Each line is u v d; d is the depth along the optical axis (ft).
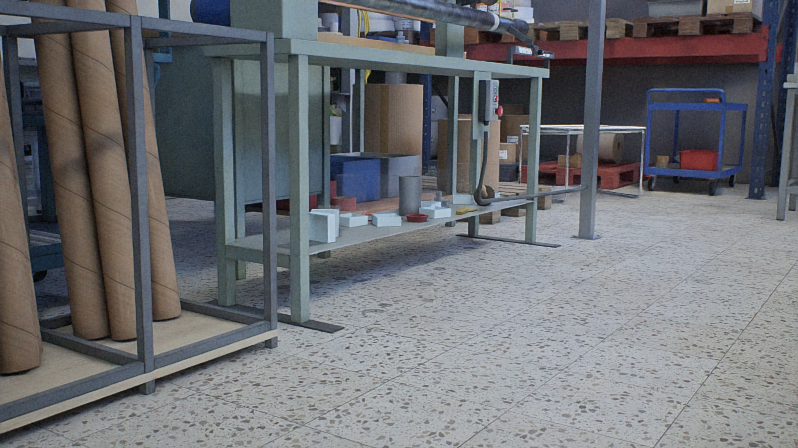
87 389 4.959
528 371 5.951
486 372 5.917
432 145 24.427
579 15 23.276
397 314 7.524
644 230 12.895
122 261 5.963
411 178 9.499
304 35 6.913
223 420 4.959
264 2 6.747
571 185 18.358
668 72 22.019
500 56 20.728
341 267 9.661
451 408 5.204
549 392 5.519
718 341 6.782
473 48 21.154
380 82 27.658
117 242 5.945
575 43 19.522
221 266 7.609
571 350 6.479
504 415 5.097
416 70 9.539
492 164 14.003
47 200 8.768
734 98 21.122
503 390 5.546
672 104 18.415
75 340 5.791
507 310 7.724
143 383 5.355
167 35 8.390
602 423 4.988
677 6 18.268
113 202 5.927
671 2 18.323
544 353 6.391
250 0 6.837
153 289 6.542
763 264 10.186
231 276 7.649
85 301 5.956
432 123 24.323
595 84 11.652
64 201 5.897
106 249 5.946
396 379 5.741
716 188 19.885
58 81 5.839
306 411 5.122
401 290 8.501
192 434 4.744
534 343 6.657
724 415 5.144
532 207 11.356
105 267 5.974
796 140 15.459
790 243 11.818
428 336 6.820
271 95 6.121
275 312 6.403
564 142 24.027
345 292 8.378
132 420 4.941
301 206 6.951
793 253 10.996
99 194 5.915
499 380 5.747
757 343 6.739
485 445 4.643
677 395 5.492
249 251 7.363
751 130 20.978
